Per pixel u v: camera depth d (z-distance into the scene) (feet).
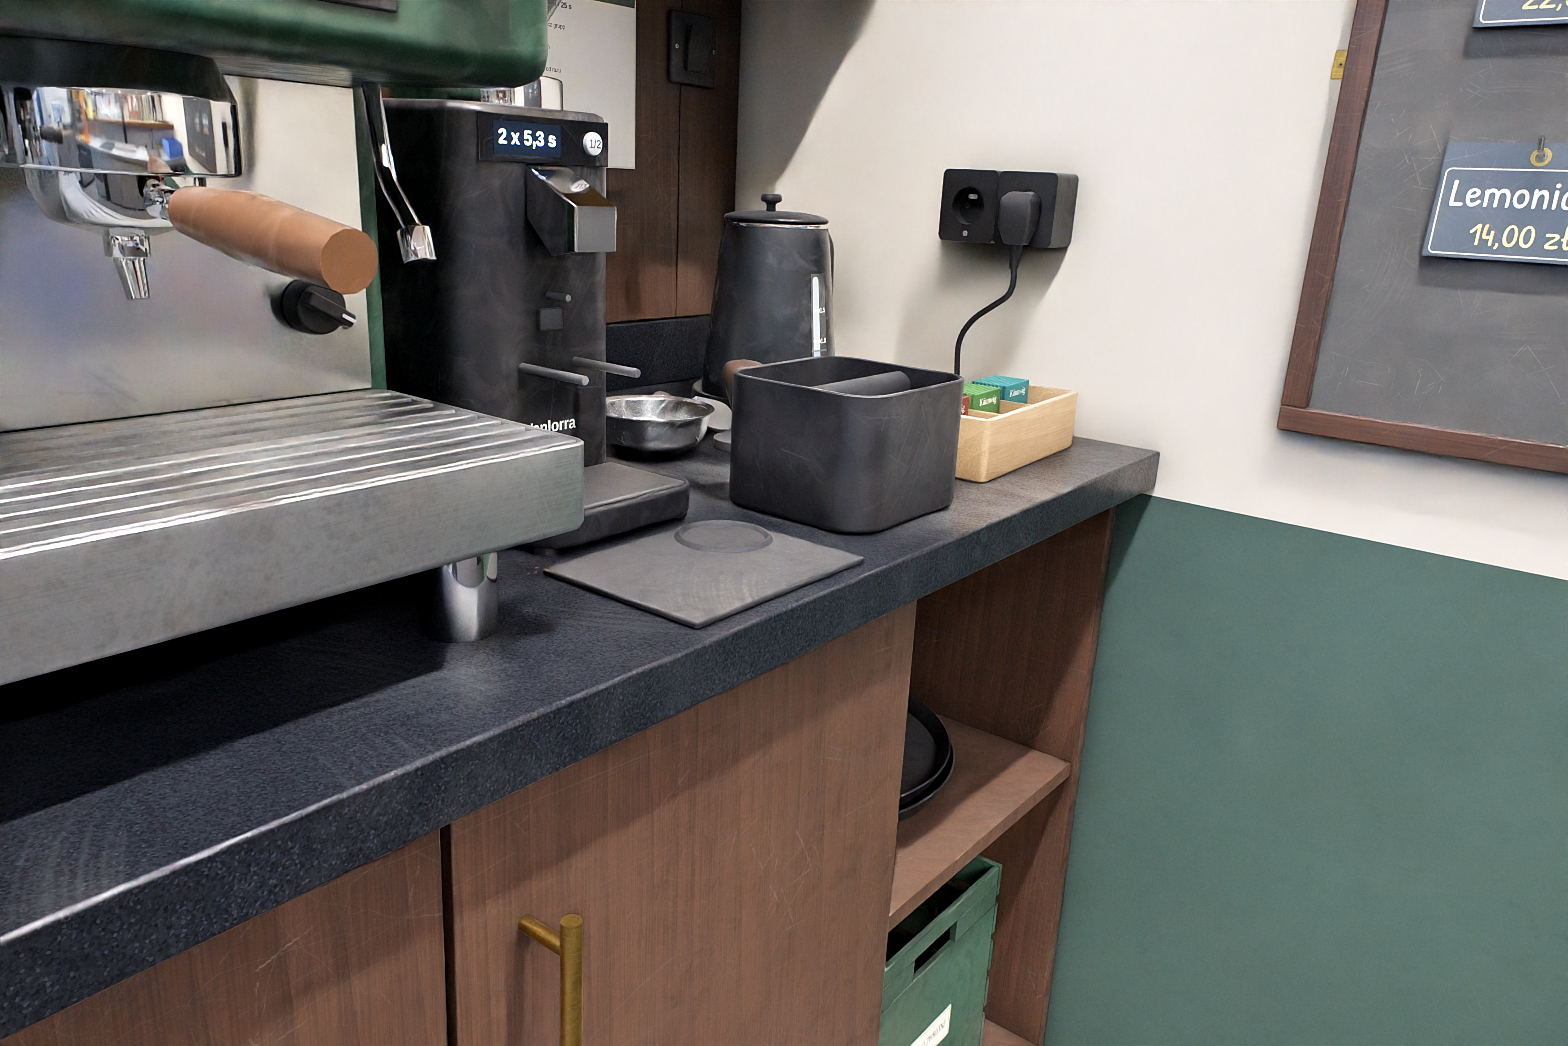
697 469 3.489
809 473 2.933
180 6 1.525
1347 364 3.604
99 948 1.407
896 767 3.117
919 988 4.142
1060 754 4.481
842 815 2.937
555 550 2.660
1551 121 3.179
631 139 4.421
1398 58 3.363
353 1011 1.821
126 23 1.492
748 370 3.132
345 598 2.345
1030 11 4.025
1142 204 3.922
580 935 1.993
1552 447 3.300
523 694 1.963
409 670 2.033
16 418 1.955
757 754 2.565
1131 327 4.030
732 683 2.318
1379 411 3.577
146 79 1.602
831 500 2.907
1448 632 3.618
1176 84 3.778
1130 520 4.177
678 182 4.687
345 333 2.389
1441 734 3.692
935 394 3.005
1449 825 3.735
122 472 1.775
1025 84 4.088
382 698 1.925
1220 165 3.745
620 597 2.390
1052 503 3.395
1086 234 4.061
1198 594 4.079
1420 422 3.515
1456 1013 3.845
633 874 2.306
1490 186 3.274
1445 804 3.729
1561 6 3.097
